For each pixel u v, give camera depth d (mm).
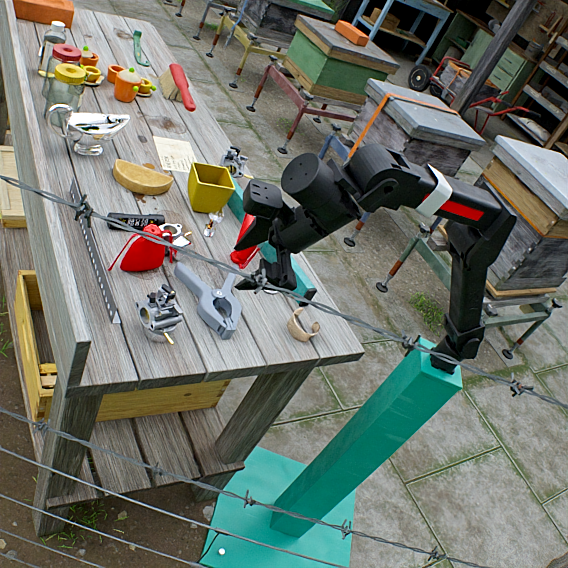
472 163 4974
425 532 1820
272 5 3665
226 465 1439
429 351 409
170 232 1007
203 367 929
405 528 1803
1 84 1853
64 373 797
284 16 3769
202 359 946
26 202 1044
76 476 1150
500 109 6934
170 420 1472
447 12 6679
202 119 1592
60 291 798
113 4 4387
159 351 916
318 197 700
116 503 1486
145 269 1030
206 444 1462
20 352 1426
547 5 6619
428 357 1153
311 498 1465
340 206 722
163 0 4917
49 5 1647
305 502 1482
